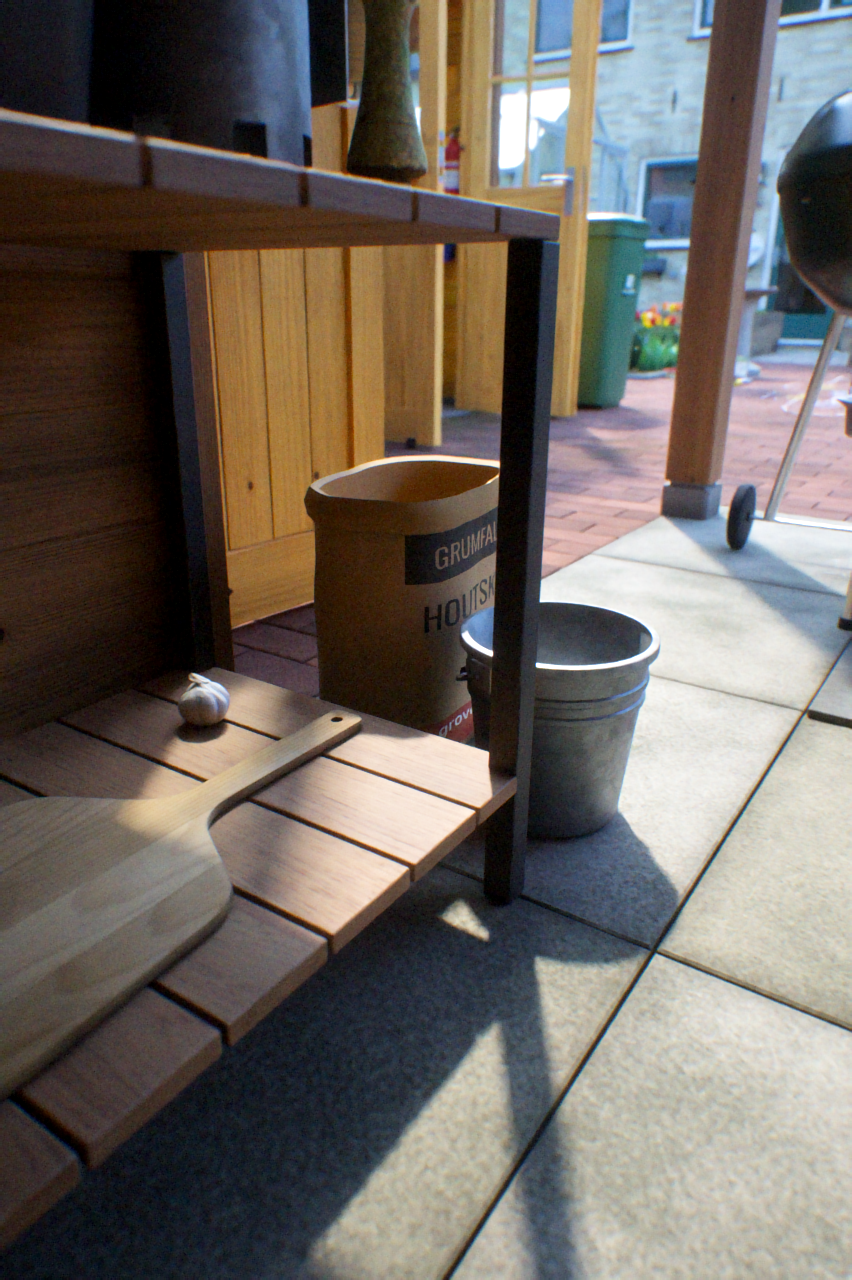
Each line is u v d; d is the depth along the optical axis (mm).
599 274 4469
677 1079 661
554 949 792
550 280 665
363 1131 617
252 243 727
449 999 735
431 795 776
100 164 346
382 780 791
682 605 1696
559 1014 720
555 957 783
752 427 4137
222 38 557
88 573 928
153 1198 570
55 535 886
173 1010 533
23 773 797
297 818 735
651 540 2155
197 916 596
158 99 561
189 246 778
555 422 4246
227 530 1479
